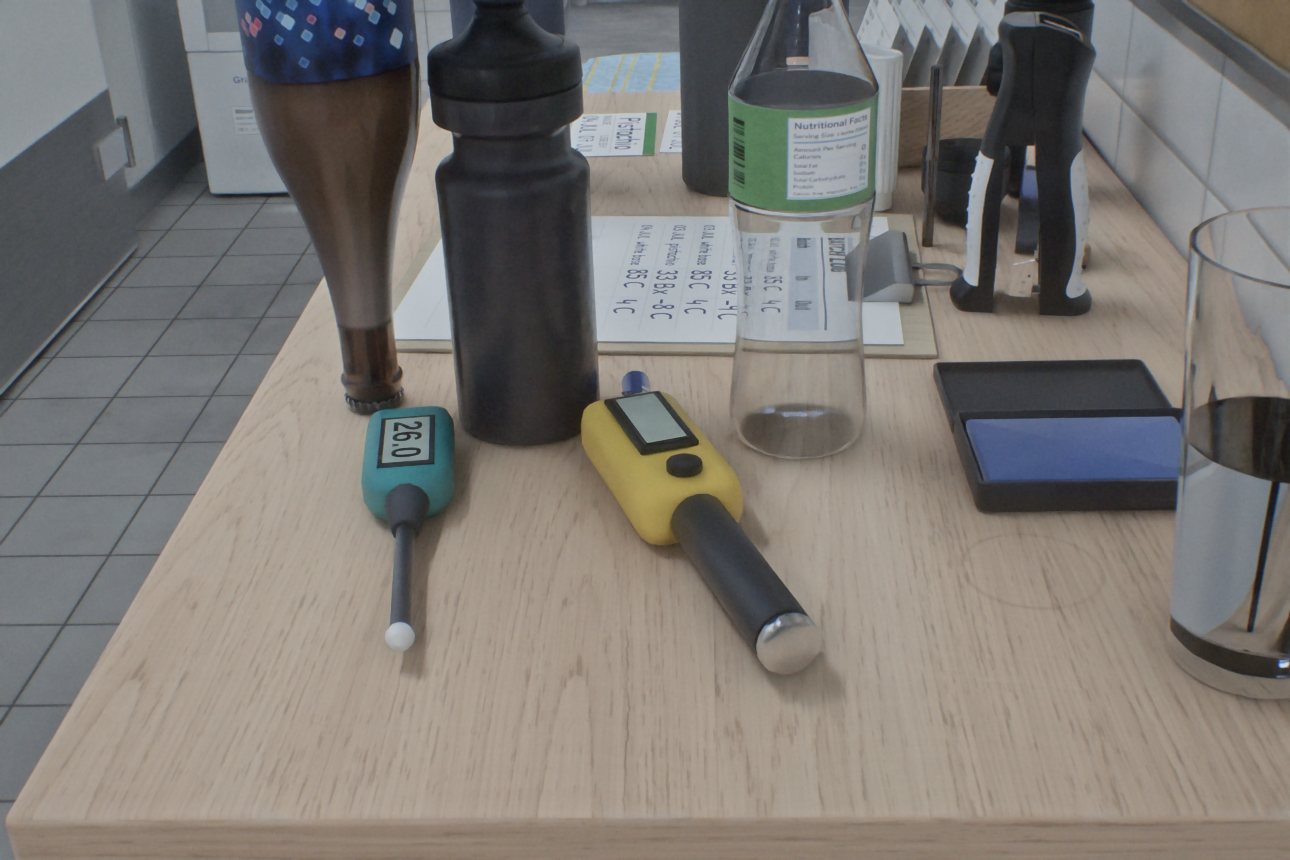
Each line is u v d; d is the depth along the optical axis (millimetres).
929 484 703
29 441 2877
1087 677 569
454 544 670
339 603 631
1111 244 973
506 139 684
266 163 4097
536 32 684
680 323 871
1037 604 613
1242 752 528
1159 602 611
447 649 599
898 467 719
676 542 658
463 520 688
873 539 662
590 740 546
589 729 551
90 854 524
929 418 763
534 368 728
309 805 520
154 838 520
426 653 597
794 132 652
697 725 551
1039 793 513
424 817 514
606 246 988
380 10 680
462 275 716
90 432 2902
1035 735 540
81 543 2533
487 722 557
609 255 973
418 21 4366
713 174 1075
